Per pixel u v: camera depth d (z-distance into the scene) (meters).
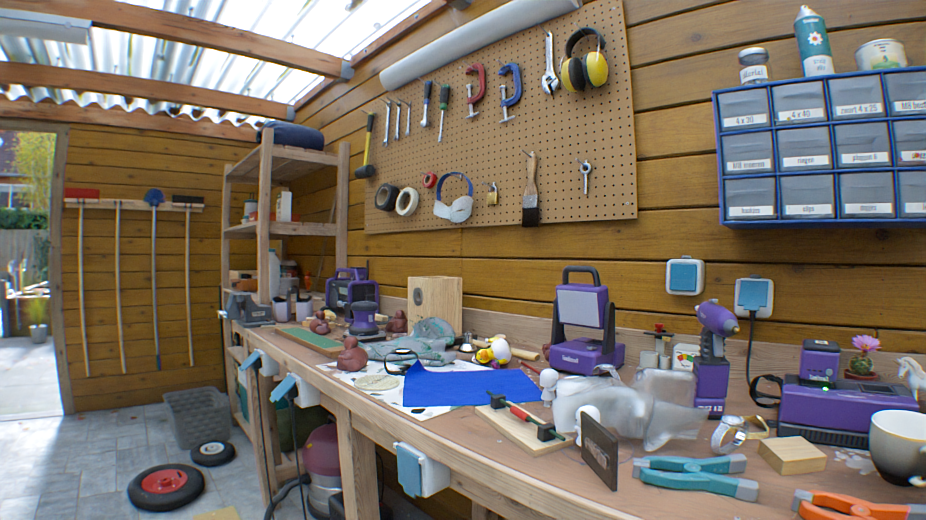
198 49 1.659
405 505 1.641
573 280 1.083
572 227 1.085
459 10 1.391
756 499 0.338
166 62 1.746
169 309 2.557
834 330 0.625
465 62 1.252
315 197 2.266
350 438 0.840
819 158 0.534
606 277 1.013
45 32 0.931
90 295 2.127
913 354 0.497
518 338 1.192
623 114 0.942
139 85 1.807
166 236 2.537
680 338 0.852
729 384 0.732
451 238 1.429
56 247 1.944
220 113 2.579
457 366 0.946
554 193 1.097
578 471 0.456
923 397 0.469
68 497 1.185
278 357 1.045
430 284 1.206
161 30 1.282
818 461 0.364
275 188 2.838
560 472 0.457
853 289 0.599
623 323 0.978
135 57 1.615
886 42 0.437
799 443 0.407
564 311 0.909
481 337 1.298
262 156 1.645
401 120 1.610
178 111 2.442
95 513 1.154
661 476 0.399
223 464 1.811
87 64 1.594
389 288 1.710
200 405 2.295
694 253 0.849
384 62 1.757
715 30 0.775
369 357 0.971
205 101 2.116
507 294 1.250
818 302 0.651
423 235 1.541
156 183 2.463
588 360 0.829
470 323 1.335
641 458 0.475
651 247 0.925
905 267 0.524
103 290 2.200
